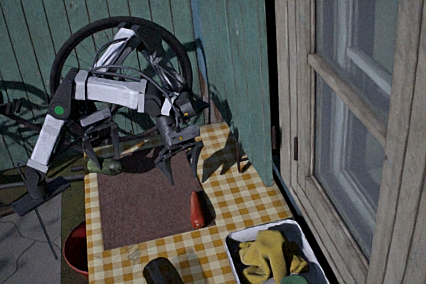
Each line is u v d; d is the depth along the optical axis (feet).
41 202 5.087
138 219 4.795
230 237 4.358
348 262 3.392
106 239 4.602
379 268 2.874
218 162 5.452
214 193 5.040
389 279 2.757
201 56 8.940
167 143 4.600
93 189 5.246
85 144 4.817
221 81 5.249
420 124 2.127
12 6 8.117
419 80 2.058
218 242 4.485
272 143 4.318
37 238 8.238
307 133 3.772
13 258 7.878
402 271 2.573
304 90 3.588
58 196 9.124
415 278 2.434
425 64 1.984
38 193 5.049
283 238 3.960
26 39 8.502
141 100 4.453
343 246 3.435
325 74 3.158
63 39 8.686
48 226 8.468
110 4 8.556
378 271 2.896
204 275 4.183
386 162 2.536
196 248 4.446
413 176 2.281
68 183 5.306
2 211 8.702
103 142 8.461
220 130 5.956
